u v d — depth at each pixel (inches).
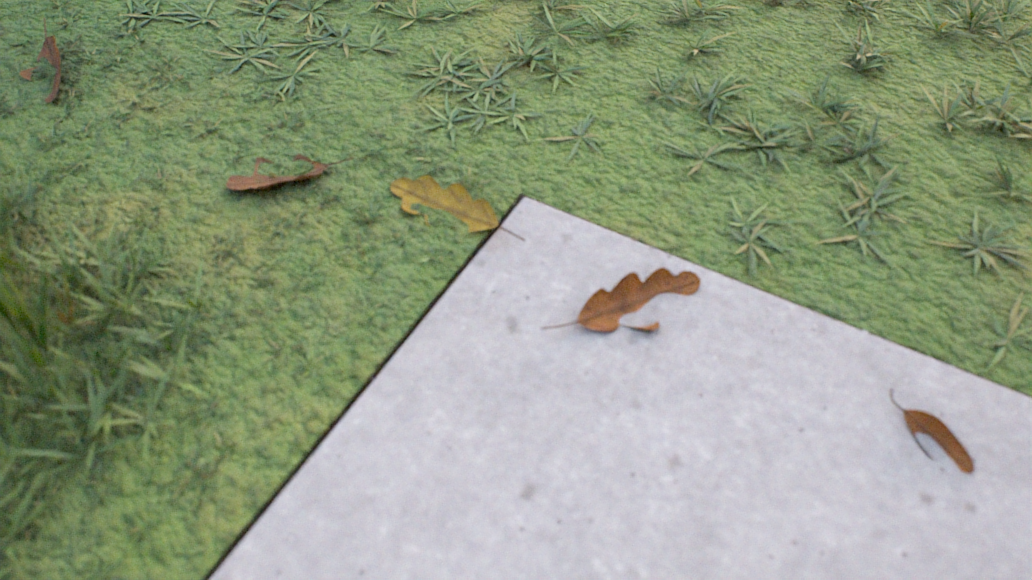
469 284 23.02
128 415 20.08
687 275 22.95
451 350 21.47
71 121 27.76
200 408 20.16
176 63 30.11
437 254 23.79
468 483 18.92
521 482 18.95
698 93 29.34
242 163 26.41
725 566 17.68
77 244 23.93
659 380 20.90
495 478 19.01
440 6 32.97
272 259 23.60
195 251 23.78
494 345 21.60
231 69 30.20
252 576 17.45
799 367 21.21
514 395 20.55
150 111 28.18
